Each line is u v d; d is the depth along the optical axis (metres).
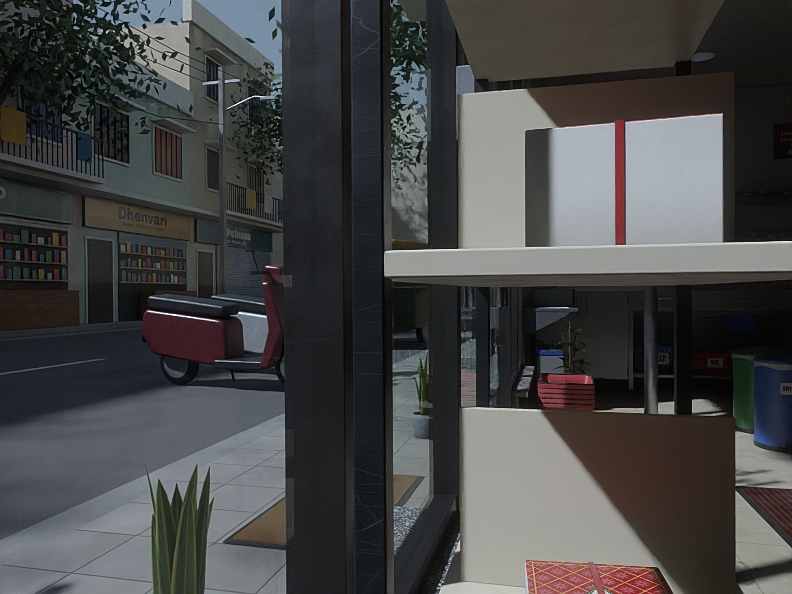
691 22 0.820
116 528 2.250
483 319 1.035
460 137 0.721
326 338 0.676
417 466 3.028
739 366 3.726
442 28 1.452
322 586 0.680
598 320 5.201
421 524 1.274
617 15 0.798
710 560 0.664
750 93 5.490
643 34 0.857
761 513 2.348
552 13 0.791
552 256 0.379
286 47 0.683
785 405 3.227
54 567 1.931
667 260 0.363
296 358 0.684
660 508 0.675
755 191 5.293
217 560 1.973
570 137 0.445
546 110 0.698
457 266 0.392
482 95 0.715
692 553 0.668
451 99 1.449
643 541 0.679
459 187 0.722
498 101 0.711
